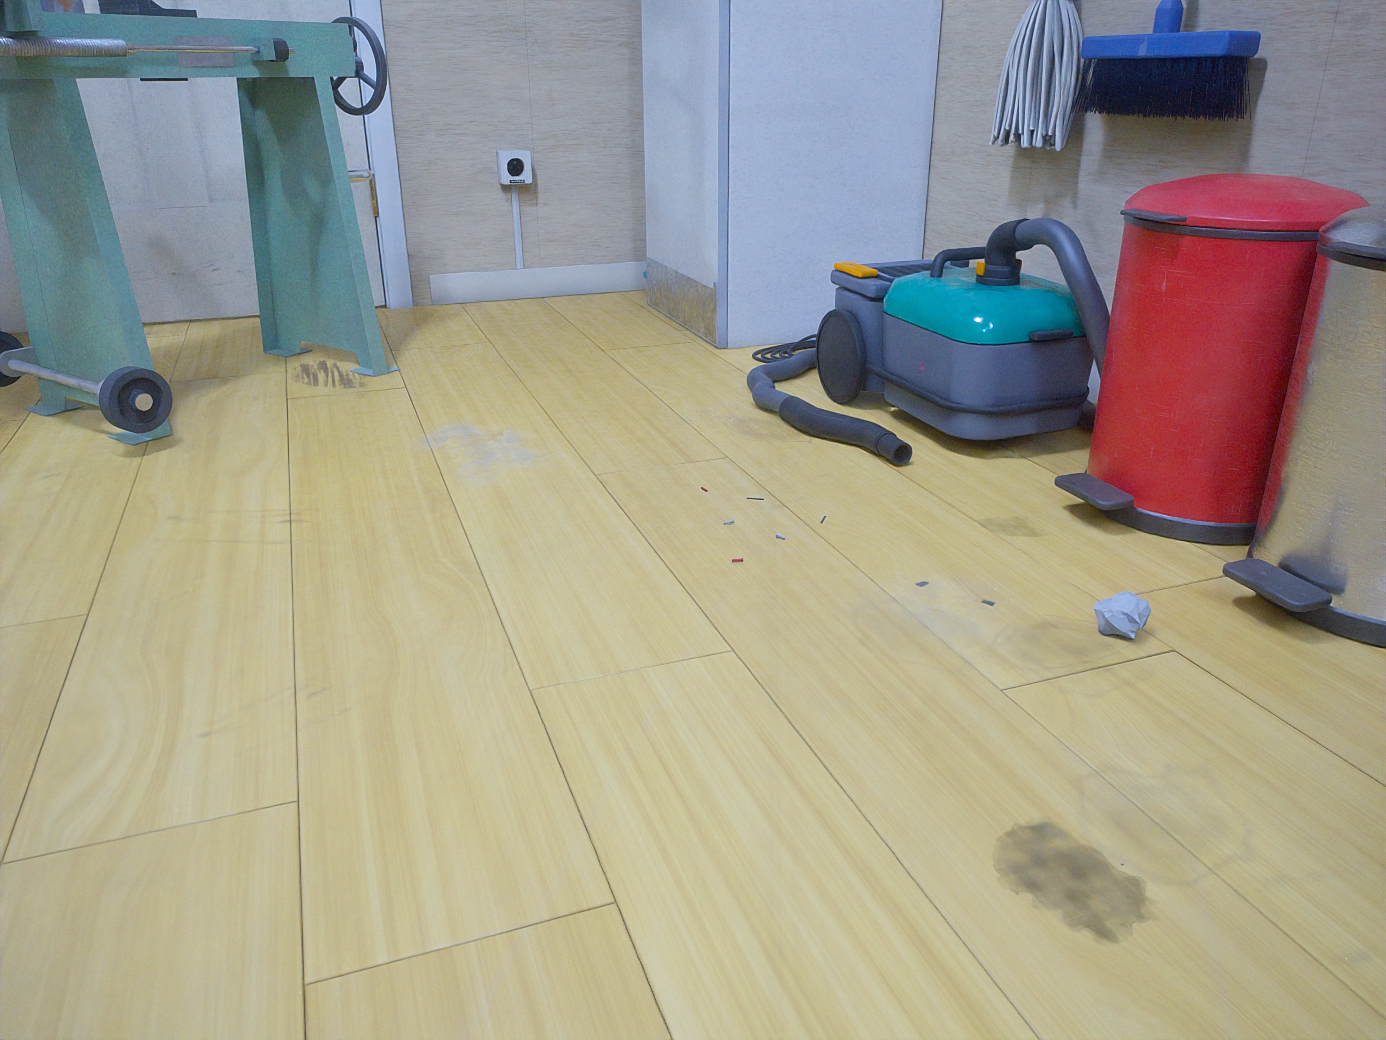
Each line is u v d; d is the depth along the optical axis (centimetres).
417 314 232.8
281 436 155.1
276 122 181.5
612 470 141.3
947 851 72.2
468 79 227.3
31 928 66.0
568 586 109.6
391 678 93.1
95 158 142.6
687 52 196.0
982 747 83.2
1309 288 107.3
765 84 186.6
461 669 94.5
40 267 155.7
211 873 70.5
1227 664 94.8
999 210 185.7
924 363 147.1
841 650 97.3
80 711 88.5
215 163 217.5
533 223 243.2
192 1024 59.3
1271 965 62.9
